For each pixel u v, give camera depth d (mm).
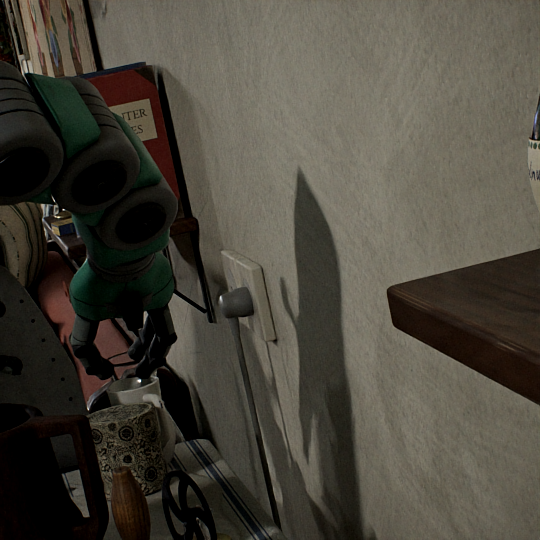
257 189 1625
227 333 2053
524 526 1016
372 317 1280
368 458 1416
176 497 1558
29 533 1233
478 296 571
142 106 2061
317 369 1544
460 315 547
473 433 1080
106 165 1205
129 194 1258
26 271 3861
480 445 1070
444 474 1178
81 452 1236
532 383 480
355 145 1205
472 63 907
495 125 895
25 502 1234
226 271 1854
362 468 1450
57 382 1755
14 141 1141
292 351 1648
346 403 1452
